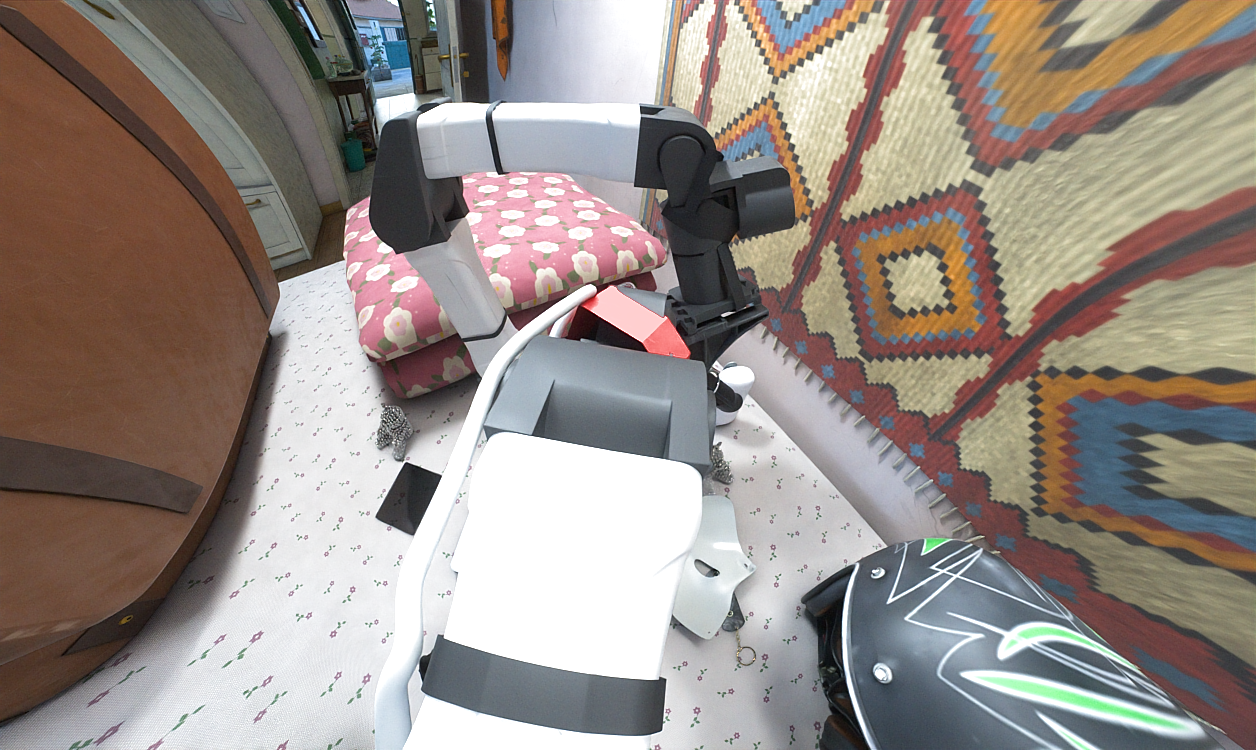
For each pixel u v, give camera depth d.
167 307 0.311
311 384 0.562
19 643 0.228
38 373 0.237
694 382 0.125
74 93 0.303
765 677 0.354
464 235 0.350
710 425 0.128
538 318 0.158
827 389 0.593
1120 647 0.313
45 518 0.231
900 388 0.468
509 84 1.414
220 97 1.203
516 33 1.179
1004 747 0.167
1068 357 0.273
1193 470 0.245
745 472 0.565
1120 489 0.272
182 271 0.333
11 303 0.237
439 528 0.085
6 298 0.236
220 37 1.408
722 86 0.544
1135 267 0.231
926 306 0.402
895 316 0.444
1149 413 0.247
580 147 0.268
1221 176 0.206
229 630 0.311
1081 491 0.291
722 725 0.314
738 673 0.359
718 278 0.353
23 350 0.235
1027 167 0.259
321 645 0.310
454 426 0.557
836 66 0.377
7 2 0.297
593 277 0.603
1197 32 0.203
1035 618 0.200
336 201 2.178
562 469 0.093
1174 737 0.175
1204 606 0.270
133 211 0.305
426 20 5.436
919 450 0.463
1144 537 0.273
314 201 2.009
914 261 0.397
